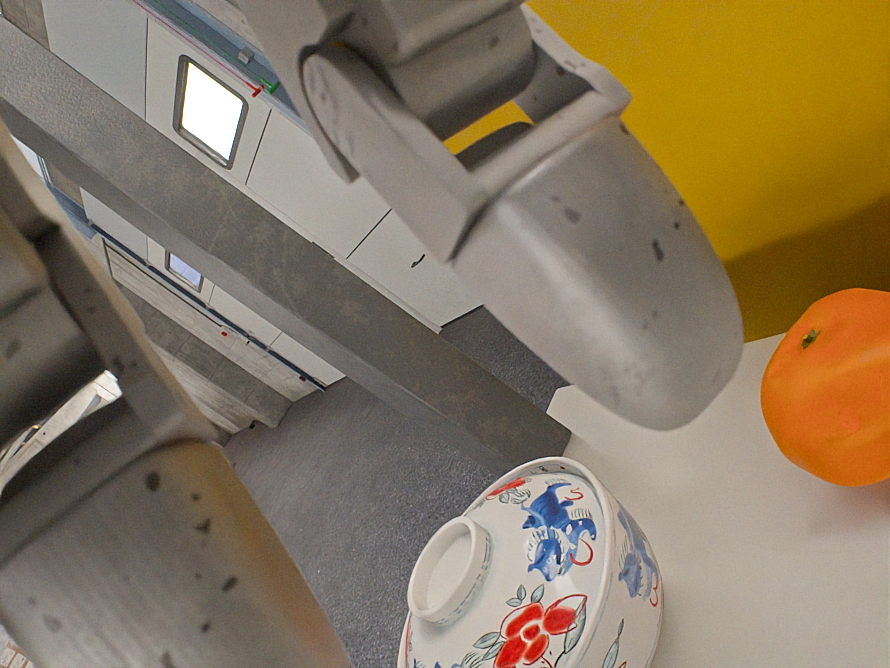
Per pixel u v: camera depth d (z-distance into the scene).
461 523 0.217
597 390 0.064
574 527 0.192
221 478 0.051
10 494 0.052
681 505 0.252
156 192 0.287
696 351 0.059
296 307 0.306
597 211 0.057
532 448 0.350
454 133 0.069
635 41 0.275
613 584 0.172
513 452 0.343
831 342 0.171
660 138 0.316
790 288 0.357
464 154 0.073
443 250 0.066
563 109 0.063
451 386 0.336
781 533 0.199
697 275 0.059
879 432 0.153
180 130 3.719
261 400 8.802
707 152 0.308
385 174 0.066
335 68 0.059
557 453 0.357
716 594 0.207
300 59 0.065
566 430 0.363
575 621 0.169
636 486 0.285
